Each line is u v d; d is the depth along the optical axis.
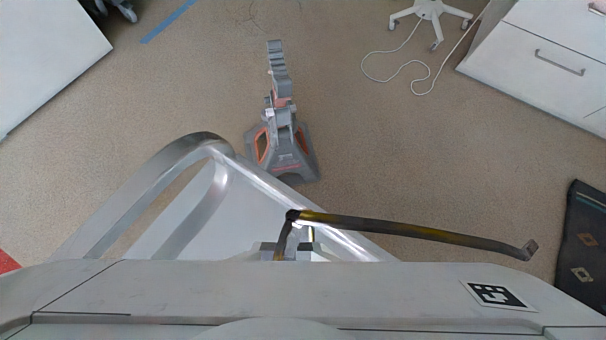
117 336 0.064
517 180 1.193
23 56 1.033
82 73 1.273
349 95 1.322
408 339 0.065
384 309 0.073
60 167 1.084
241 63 1.359
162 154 0.246
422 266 0.101
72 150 1.117
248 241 0.309
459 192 1.152
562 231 1.112
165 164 0.242
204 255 0.300
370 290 0.083
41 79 1.125
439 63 1.446
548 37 1.047
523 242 1.083
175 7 1.488
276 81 0.634
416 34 1.524
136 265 0.097
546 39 1.059
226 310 0.072
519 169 1.216
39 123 1.156
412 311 0.073
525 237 1.092
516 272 0.098
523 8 1.016
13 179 1.053
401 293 0.082
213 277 0.090
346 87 1.340
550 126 1.324
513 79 1.245
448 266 0.102
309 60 1.396
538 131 1.308
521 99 1.368
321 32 1.482
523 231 1.101
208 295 0.079
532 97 1.331
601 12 0.888
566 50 1.050
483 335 0.067
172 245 0.302
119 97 1.233
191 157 0.264
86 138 1.142
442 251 1.048
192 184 0.331
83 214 1.017
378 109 1.299
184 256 0.298
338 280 0.089
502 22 1.087
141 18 1.438
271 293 0.080
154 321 0.069
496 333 0.068
